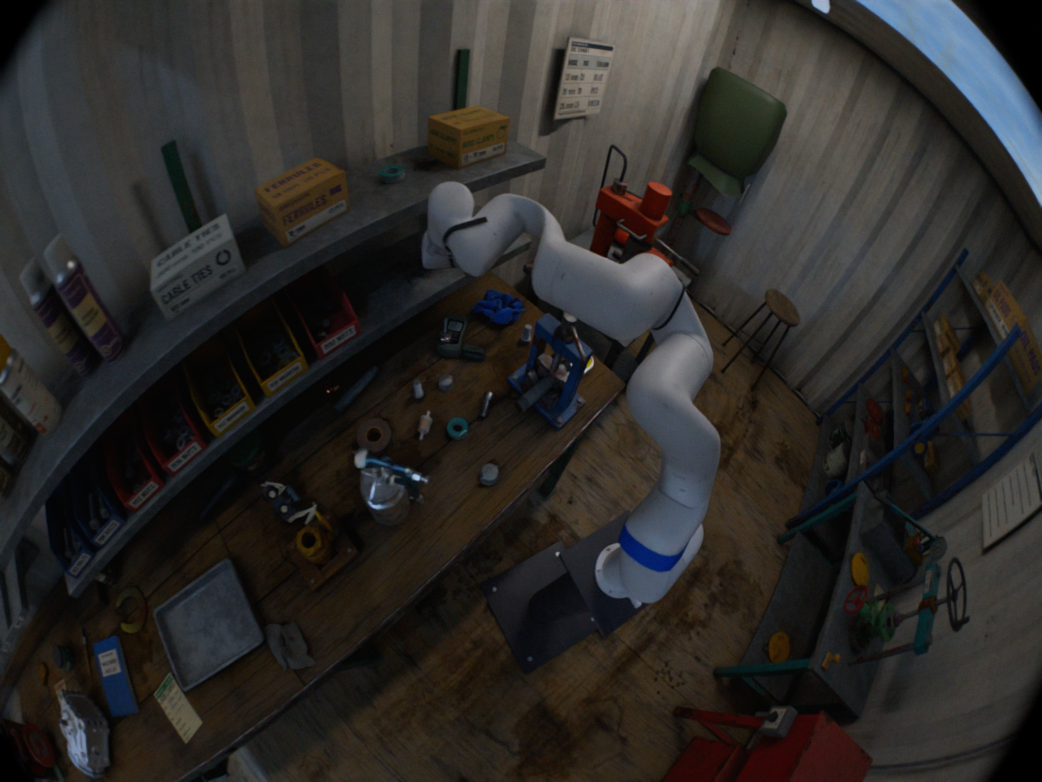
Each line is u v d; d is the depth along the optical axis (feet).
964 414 2.577
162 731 1.316
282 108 1.667
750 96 4.290
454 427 3.196
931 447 3.555
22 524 0.632
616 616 2.538
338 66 1.661
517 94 2.896
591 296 1.445
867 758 1.447
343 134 2.062
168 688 1.560
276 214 1.579
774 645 4.308
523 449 3.172
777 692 3.916
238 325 2.232
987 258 2.383
